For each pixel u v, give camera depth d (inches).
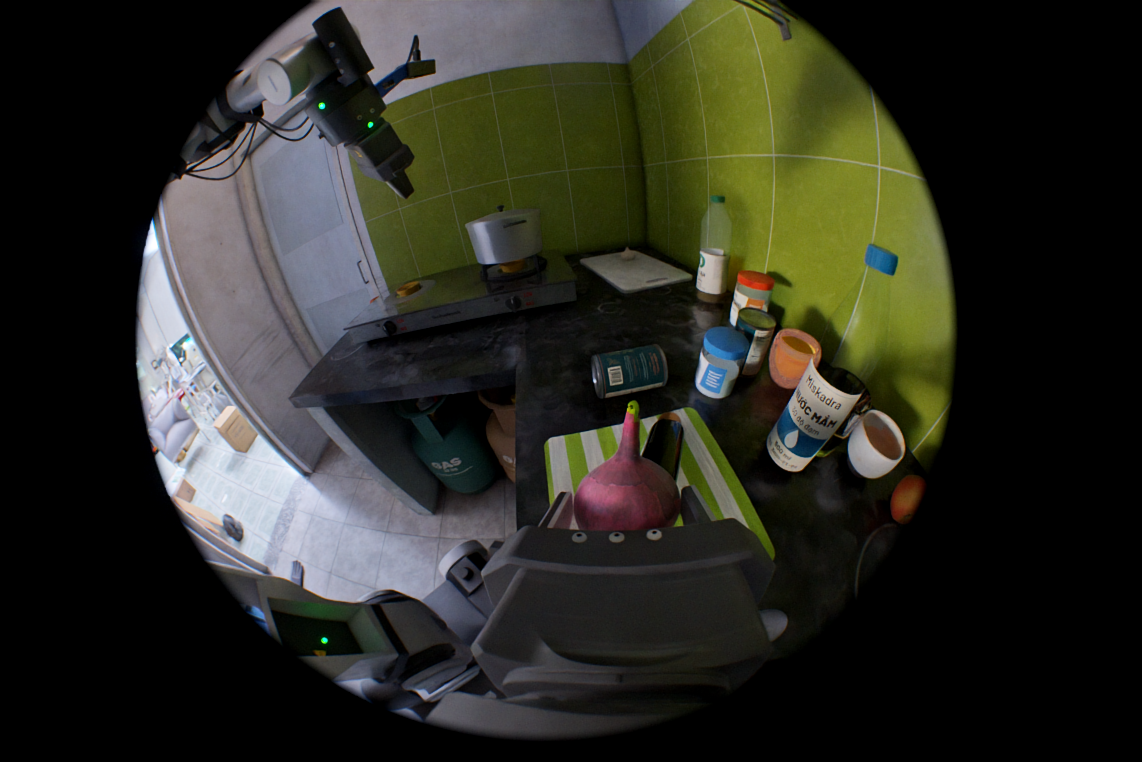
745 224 19.07
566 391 15.85
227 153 17.30
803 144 9.13
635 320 21.85
